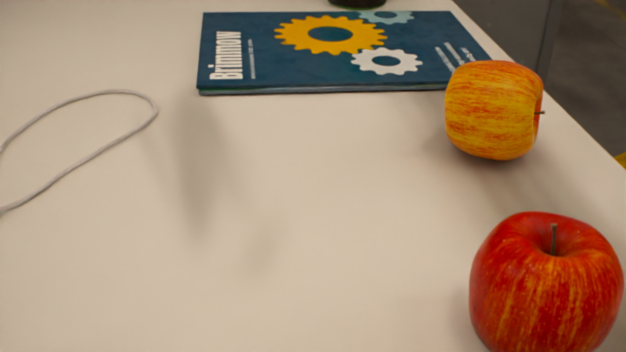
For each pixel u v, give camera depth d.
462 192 0.505
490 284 0.346
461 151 0.557
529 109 0.501
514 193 0.505
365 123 0.596
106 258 0.427
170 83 0.656
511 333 0.342
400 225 0.467
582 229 0.356
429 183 0.514
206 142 0.559
